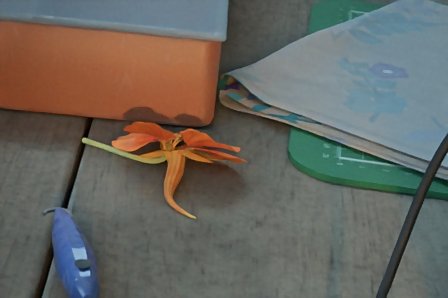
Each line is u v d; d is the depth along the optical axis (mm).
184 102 523
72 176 490
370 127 538
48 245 434
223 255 440
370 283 434
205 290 417
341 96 566
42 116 526
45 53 511
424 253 458
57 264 400
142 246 438
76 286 386
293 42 610
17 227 440
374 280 437
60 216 420
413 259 453
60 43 509
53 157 492
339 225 470
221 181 491
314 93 565
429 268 449
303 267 439
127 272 422
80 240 402
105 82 518
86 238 439
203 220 461
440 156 369
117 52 511
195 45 510
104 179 481
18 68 514
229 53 619
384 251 456
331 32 629
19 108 524
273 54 592
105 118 527
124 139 493
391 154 518
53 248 411
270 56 589
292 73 581
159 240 444
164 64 514
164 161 501
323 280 432
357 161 516
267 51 627
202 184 487
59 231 411
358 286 432
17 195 461
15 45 509
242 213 469
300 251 449
